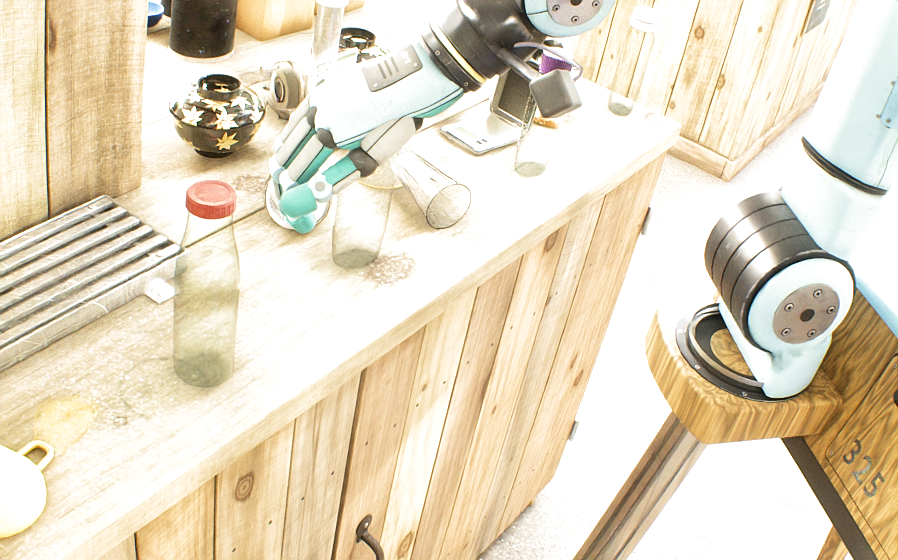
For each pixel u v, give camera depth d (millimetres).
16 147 938
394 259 1106
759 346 915
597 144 1428
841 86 805
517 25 663
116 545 766
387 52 1377
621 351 2540
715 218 3201
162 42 1458
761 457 2299
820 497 963
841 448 940
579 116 1493
